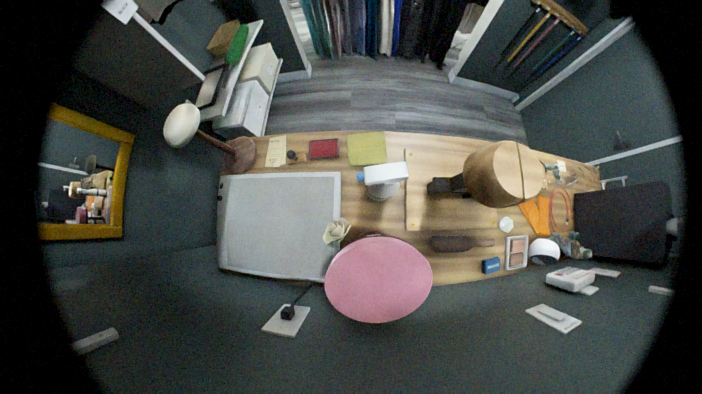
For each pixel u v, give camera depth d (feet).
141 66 0.707
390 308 0.887
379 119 4.923
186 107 0.867
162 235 1.789
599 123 1.968
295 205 1.646
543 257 1.408
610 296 0.513
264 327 0.847
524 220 1.703
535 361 0.422
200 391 0.297
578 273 0.909
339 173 1.677
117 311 0.398
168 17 0.983
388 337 0.882
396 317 0.881
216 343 0.606
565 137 3.182
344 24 3.908
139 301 0.612
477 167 0.918
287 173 1.681
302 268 1.585
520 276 1.515
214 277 1.475
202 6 1.455
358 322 1.057
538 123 4.170
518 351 0.534
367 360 0.687
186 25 1.378
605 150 1.942
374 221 1.722
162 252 1.751
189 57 1.757
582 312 0.561
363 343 0.829
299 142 1.805
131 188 1.258
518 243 1.608
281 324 0.915
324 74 5.113
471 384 0.442
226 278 1.526
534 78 3.627
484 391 0.384
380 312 0.885
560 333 0.508
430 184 1.565
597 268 0.979
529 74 3.560
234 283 1.448
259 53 2.992
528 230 1.690
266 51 2.994
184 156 2.225
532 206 1.692
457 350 0.685
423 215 1.651
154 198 1.664
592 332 0.367
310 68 4.965
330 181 1.666
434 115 4.935
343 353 0.737
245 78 2.920
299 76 4.926
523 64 3.287
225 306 1.001
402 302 0.889
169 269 1.322
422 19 3.740
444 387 0.464
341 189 1.753
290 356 0.667
